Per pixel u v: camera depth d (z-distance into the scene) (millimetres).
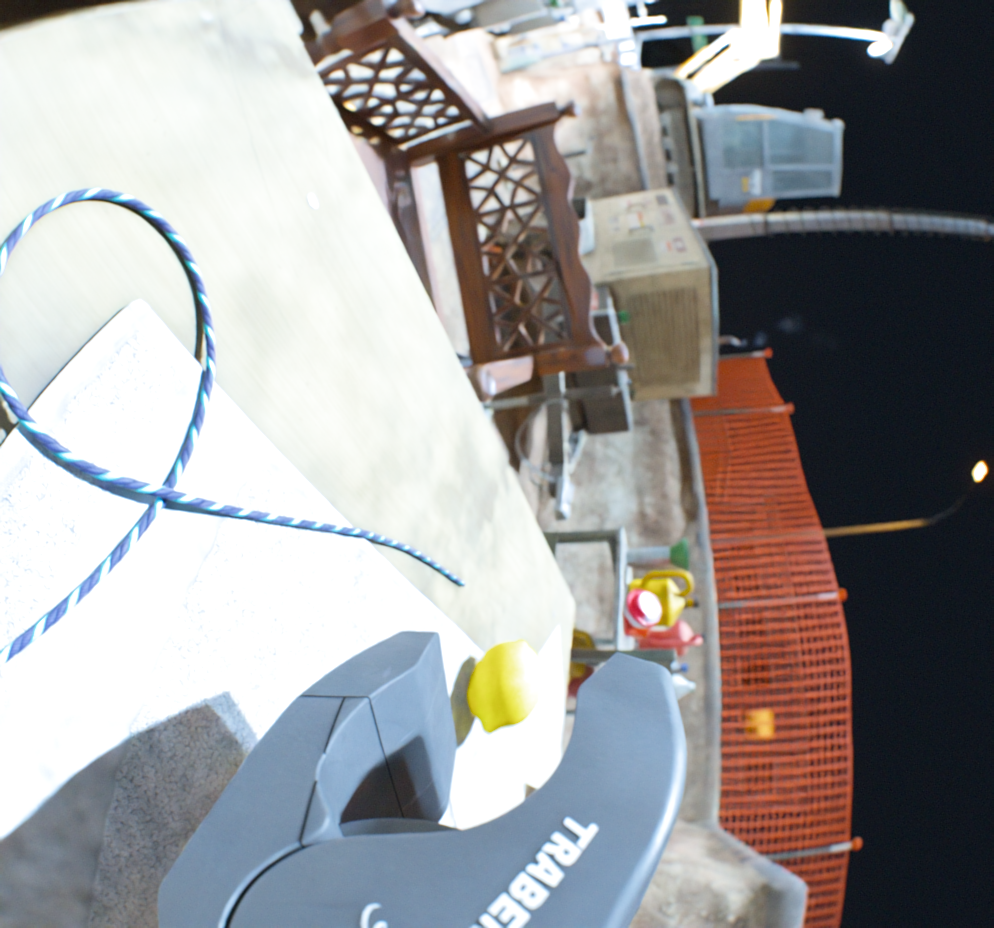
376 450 242
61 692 77
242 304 156
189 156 123
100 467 96
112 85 81
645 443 4044
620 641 1221
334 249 212
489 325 1141
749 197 4644
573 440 2715
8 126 52
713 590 3039
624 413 2772
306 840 56
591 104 3775
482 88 3107
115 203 98
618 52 6329
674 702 95
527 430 3416
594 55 5015
